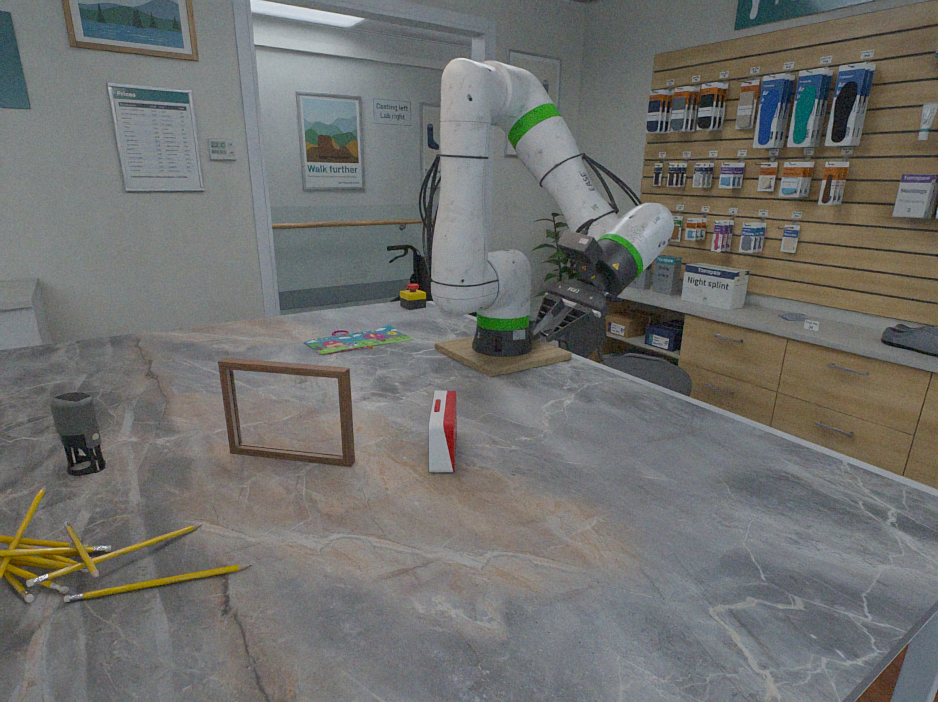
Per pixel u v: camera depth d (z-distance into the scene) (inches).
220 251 111.64
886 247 98.57
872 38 95.34
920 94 91.23
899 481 34.53
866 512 31.05
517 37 136.78
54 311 98.91
